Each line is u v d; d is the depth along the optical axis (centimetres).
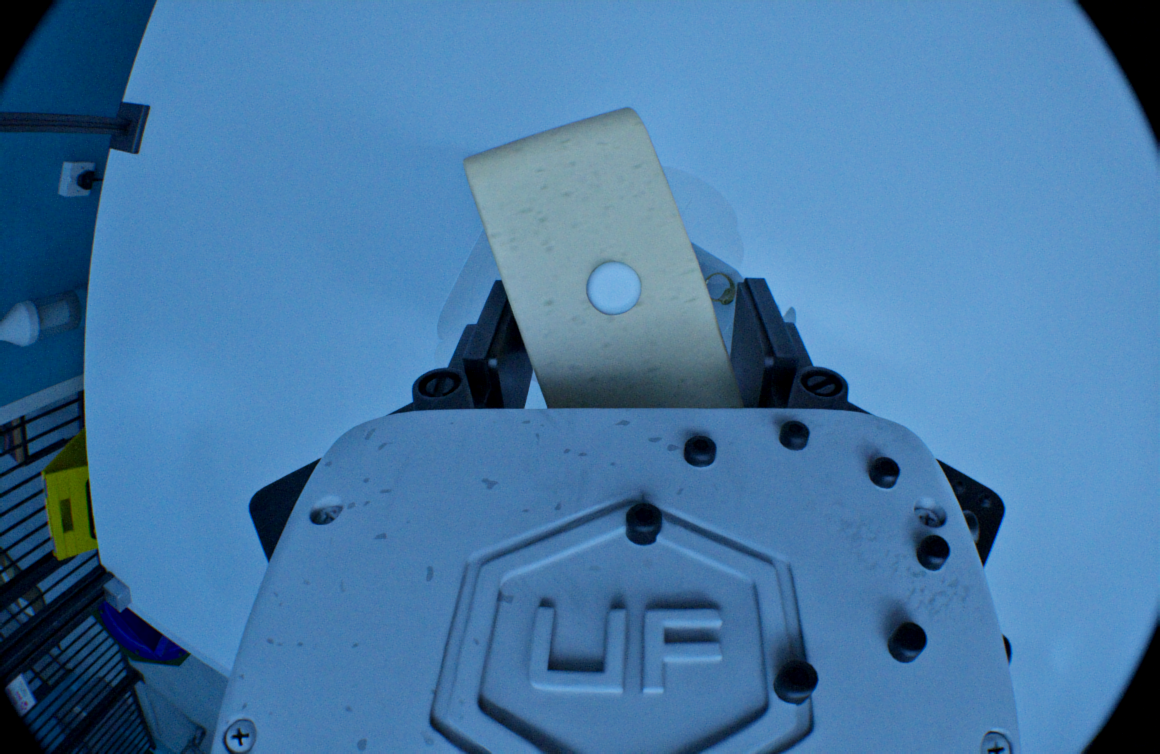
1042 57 33.7
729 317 37.1
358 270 48.7
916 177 40.2
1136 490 43.4
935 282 42.4
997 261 40.8
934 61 36.8
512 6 40.8
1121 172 34.8
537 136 13.0
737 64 40.0
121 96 97.0
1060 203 37.8
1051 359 42.1
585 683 5.0
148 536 62.9
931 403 45.3
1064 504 45.6
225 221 49.0
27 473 165.5
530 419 8.4
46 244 91.9
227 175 47.7
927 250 41.8
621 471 7.4
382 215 47.1
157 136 47.3
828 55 38.5
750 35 39.1
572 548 6.4
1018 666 52.0
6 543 189.2
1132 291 38.0
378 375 51.2
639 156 12.8
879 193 41.2
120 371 56.0
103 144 98.8
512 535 6.6
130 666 187.6
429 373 12.1
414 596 6.0
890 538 6.1
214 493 58.2
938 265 42.0
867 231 42.3
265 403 53.7
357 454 8.1
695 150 42.6
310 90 44.6
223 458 56.6
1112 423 42.2
